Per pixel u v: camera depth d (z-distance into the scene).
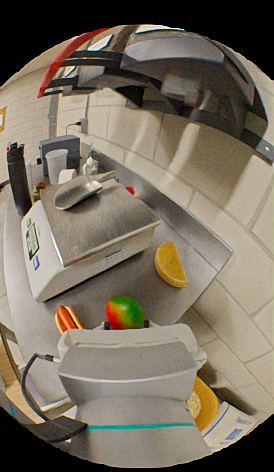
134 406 0.058
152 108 0.405
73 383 0.064
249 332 0.399
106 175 0.417
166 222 0.561
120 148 0.657
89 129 0.832
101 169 0.806
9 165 0.297
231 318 0.461
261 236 0.310
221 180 0.358
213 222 0.428
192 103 0.310
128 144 0.602
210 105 0.273
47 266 0.262
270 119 0.156
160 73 0.110
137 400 0.064
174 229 0.542
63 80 0.162
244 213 0.336
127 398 0.065
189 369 0.072
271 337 0.312
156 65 0.085
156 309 0.333
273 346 0.302
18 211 0.420
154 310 0.331
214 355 0.583
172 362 0.082
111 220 0.335
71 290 0.322
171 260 0.400
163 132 0.441
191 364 0.077
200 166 0.394
